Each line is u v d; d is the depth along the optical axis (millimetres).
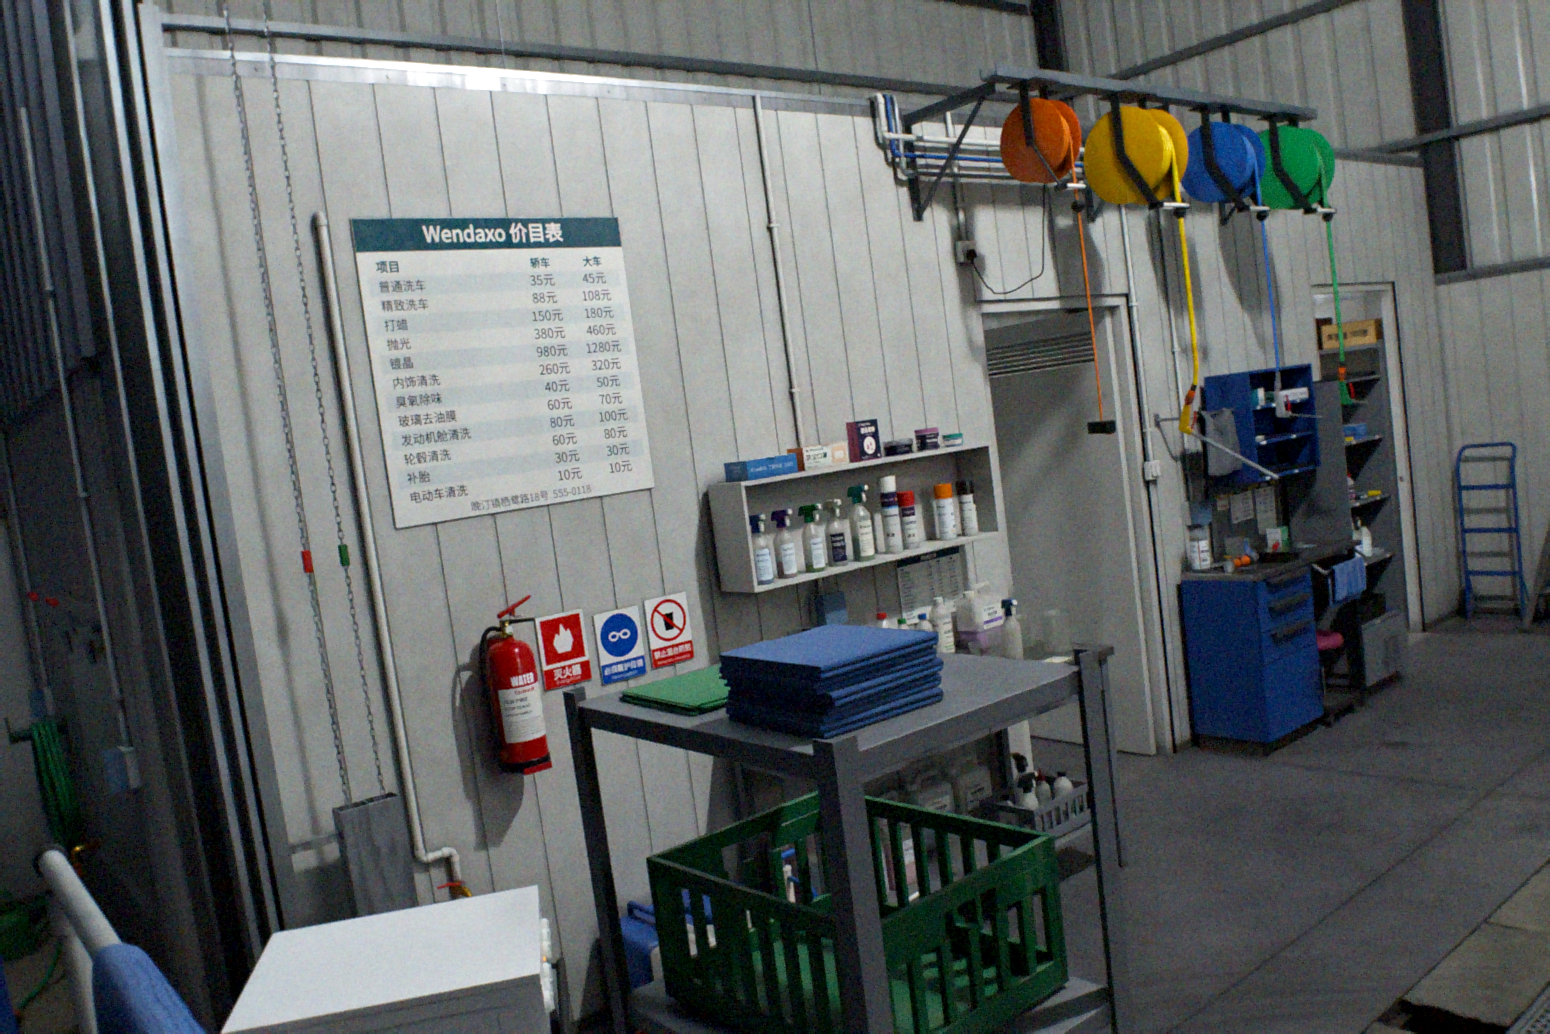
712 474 4199
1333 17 8136
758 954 1851
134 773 3453
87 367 3128
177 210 2932
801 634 1593
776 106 4402
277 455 3296
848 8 8756
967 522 4751
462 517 3621
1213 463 5709
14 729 5366
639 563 4011
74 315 3027
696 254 4173
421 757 3535
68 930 1123
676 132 4130
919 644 1470
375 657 3456
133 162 2952
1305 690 5794
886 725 1407
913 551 4493
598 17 7428
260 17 6194
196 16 5900
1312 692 5836
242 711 3046
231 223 3227
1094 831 1609
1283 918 3964
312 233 3363
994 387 6358
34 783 5411
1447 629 7609
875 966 1319
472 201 3664
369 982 2376
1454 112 7654
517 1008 2326
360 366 3444
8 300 4177
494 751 3679
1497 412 7646
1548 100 7185
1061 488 6099
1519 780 4860
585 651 3871
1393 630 6474
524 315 3758
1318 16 8216
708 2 7983
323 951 2564
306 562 3154
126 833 3849
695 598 4146
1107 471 5852
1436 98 7670
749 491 4257
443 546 3590
